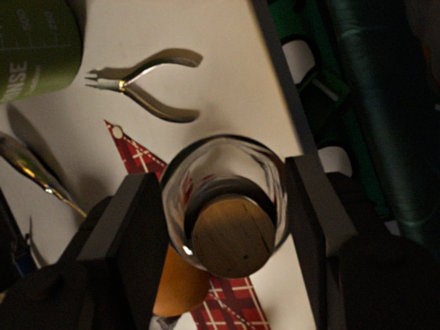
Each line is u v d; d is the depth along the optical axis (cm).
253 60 29.7
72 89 41.2
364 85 30.4
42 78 35.9
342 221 6.2
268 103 30.1
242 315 38.6
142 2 33.2
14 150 46.5
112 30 35.8
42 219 52.3
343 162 79.5
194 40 31.8
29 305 5.2
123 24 35.0
